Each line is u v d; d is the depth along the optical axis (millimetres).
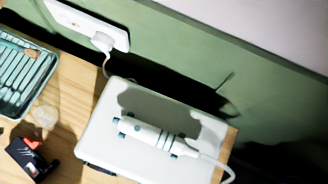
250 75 418
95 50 684
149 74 679
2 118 601
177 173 492
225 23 337
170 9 361
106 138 497
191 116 523
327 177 875
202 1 316
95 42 485
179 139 478
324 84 352
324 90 365
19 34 658
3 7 674
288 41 317
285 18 283
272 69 372
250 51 355
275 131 675
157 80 698
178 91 711
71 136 604
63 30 642
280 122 596
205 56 423
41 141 596
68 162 589
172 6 352
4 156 580
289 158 892
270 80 405
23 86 622
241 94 511
